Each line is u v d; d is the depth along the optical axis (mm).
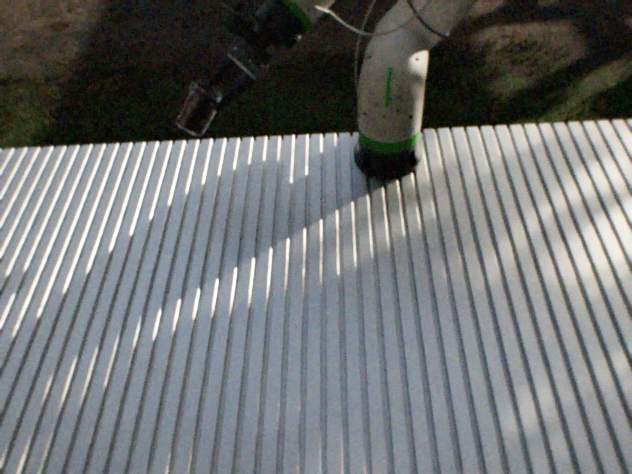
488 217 1137
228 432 876
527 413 862
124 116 2714
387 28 1166
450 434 850
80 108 2784
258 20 1068
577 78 2653
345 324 988
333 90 2730
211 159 1321
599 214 1111
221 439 870
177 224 1175
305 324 1008
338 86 2749
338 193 1218
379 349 953
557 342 936
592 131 1272
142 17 3348
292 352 960
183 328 1007
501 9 3112
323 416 894
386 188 1213
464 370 928
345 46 2979
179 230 1172
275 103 2695
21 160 1357
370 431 861
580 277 1018
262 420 897
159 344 989
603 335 939
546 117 2484
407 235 1126
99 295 1084
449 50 2857
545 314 973
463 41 2929
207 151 1323
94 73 2983
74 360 980
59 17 3423
